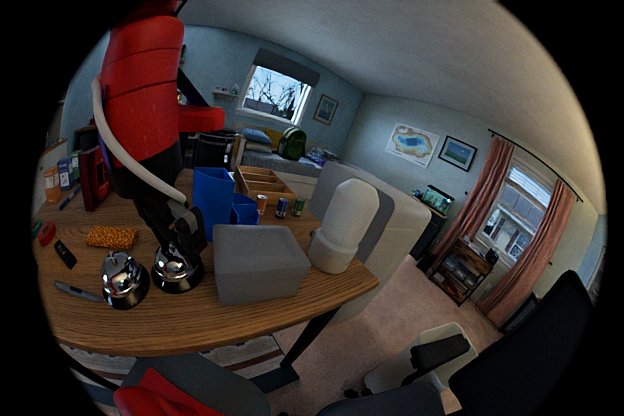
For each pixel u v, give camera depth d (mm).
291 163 2251
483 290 1659
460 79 1046
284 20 1045
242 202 381
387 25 796
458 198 2013
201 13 592
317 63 2265
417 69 1369
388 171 2930
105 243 133
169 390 208
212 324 159
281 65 1997
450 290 1709
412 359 271
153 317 122
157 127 72
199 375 315
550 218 775
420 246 2202
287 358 588
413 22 602
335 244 294
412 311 1323
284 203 412
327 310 258
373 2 523
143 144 68
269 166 2090
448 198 1882
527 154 1028
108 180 198
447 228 2169
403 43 990
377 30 936
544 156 778
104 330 61
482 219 1696
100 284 94
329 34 1265
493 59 421
